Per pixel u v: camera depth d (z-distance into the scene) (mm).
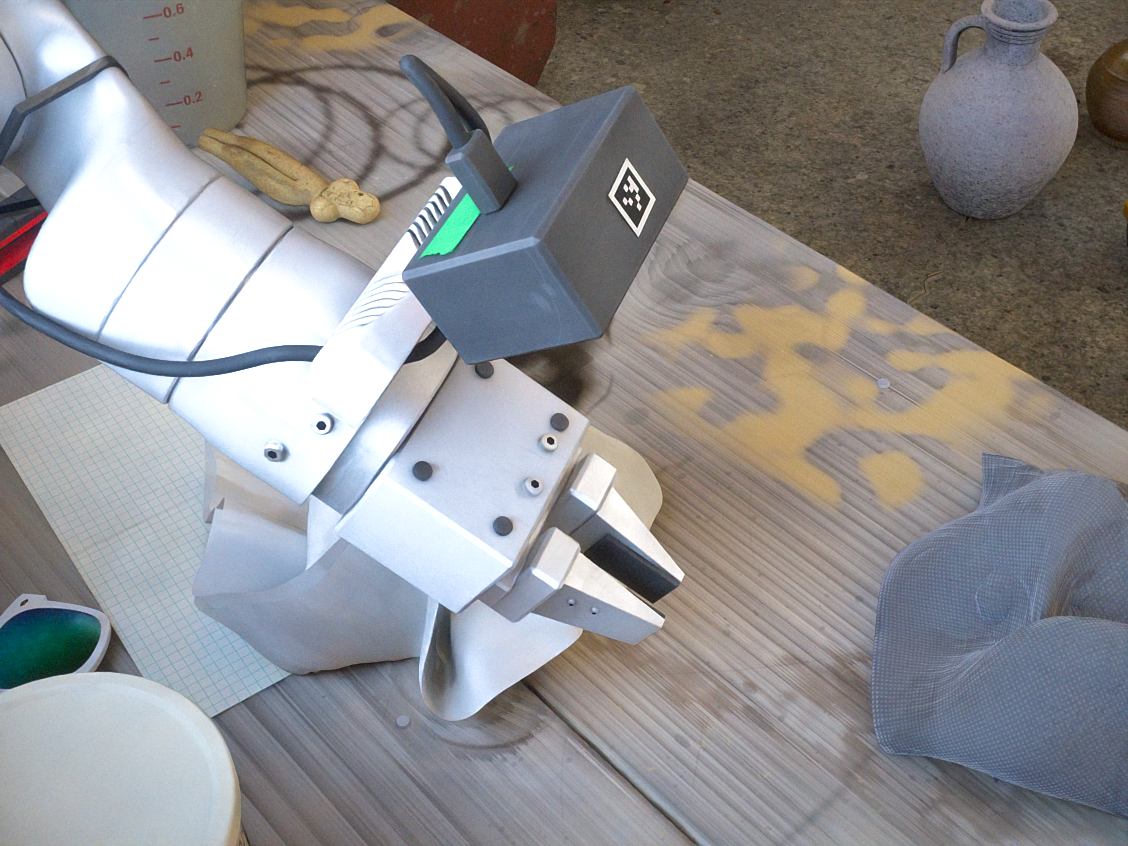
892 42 2861
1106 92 2514
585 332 357
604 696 609
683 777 580
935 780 575
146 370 419
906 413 726
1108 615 581
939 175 2385
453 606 476
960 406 729
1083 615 582
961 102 2291
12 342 787
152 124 449
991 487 656
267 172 863
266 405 435
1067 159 2553
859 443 712
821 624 633
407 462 445
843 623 633
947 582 607
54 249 427
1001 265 2344
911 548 633
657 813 568
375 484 444
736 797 572
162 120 457
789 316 783
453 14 2508
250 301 433
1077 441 709
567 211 352
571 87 2775
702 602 643
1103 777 542
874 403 732
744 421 726
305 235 457
